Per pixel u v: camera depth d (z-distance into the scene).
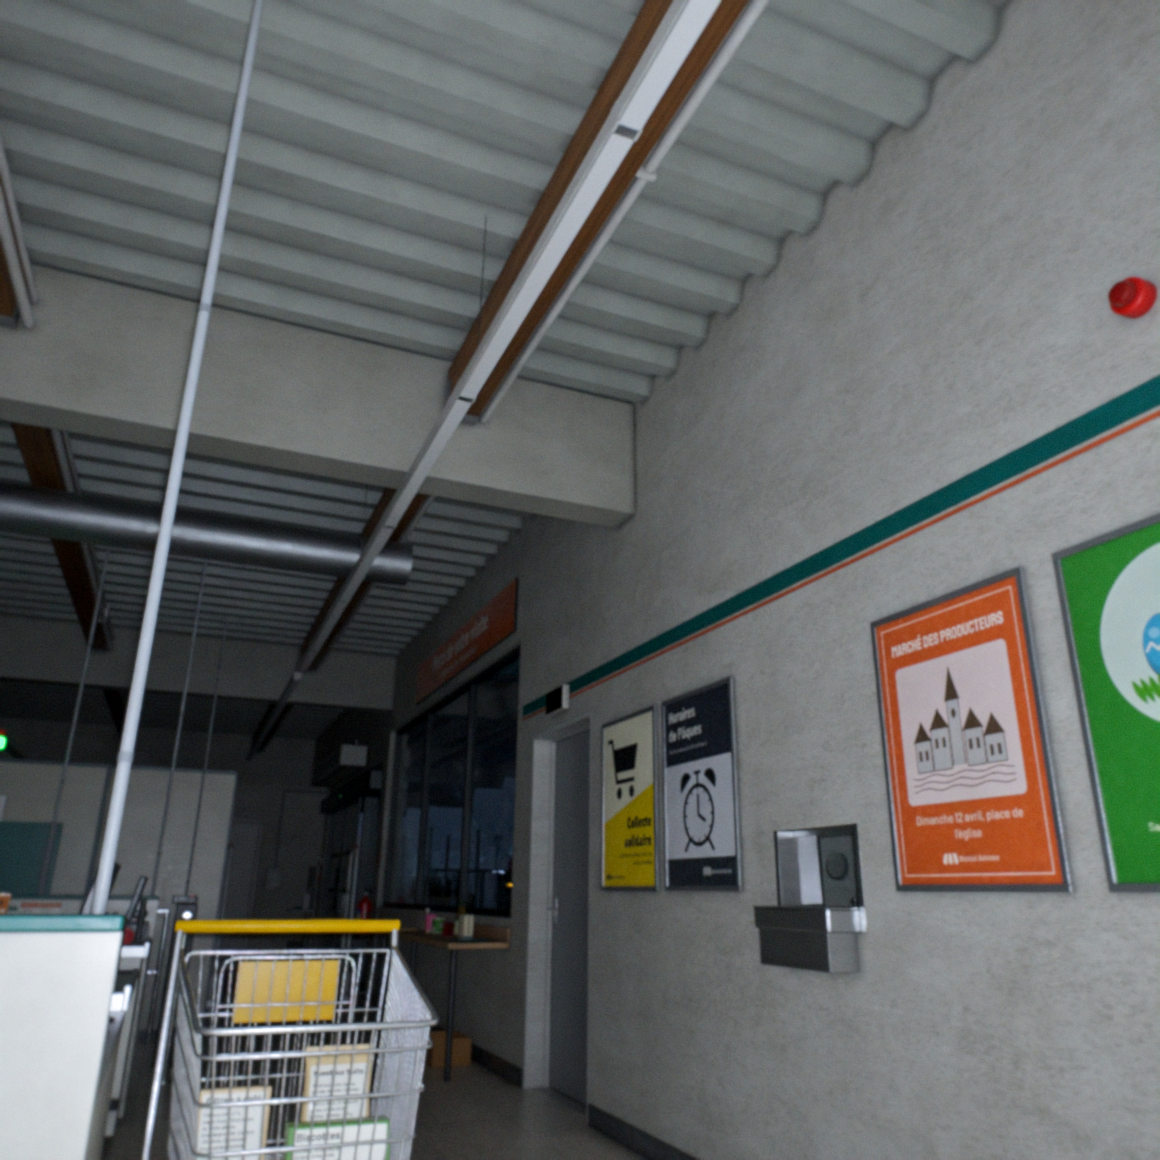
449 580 8.402
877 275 3.420
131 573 8.218
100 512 5.592
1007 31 2.970
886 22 3.067
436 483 4.797
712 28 2.650
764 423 4.012
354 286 4.278
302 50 3.076
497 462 4.895
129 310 4.342
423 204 3.797
